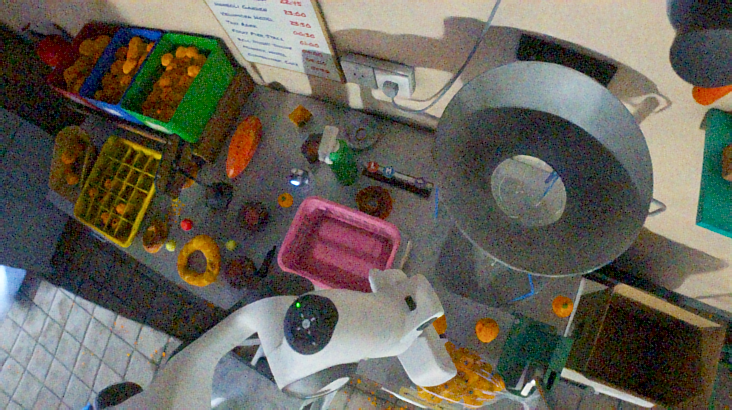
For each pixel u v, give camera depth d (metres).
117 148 1.297
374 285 0.620
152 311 2.028
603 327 1.277
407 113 1.110
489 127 0.630
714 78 0.315
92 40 1.236
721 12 0.286
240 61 1.188
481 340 0.877
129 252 1.217
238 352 1.893
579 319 1.236
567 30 0.574
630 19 0.485
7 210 1.779
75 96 1.176
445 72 0.850
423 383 0.563
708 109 0.556
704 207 0.508
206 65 1.058
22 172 1.802
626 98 0.647
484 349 0.899
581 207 0.595
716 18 0.286
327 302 0.442
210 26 1.029
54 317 2.133
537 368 0.682
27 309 2.188
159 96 1.123
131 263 2.131
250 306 0.543
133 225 1.239
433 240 1.065
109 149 1.329
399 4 0.696
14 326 2.172
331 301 0.443
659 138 0.696
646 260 1.331
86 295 2.131
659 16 0.454
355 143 1.180
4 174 1.709
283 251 0.923
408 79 0.878
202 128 1.157
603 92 0.550
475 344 0.906
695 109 0.572
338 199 1.145
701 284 1.282
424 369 0.556
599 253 0.502
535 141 0.651
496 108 0.619
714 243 0.957
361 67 0.903
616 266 1.551
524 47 0.645
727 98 0.518
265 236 1.151
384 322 0.492
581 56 0.604
